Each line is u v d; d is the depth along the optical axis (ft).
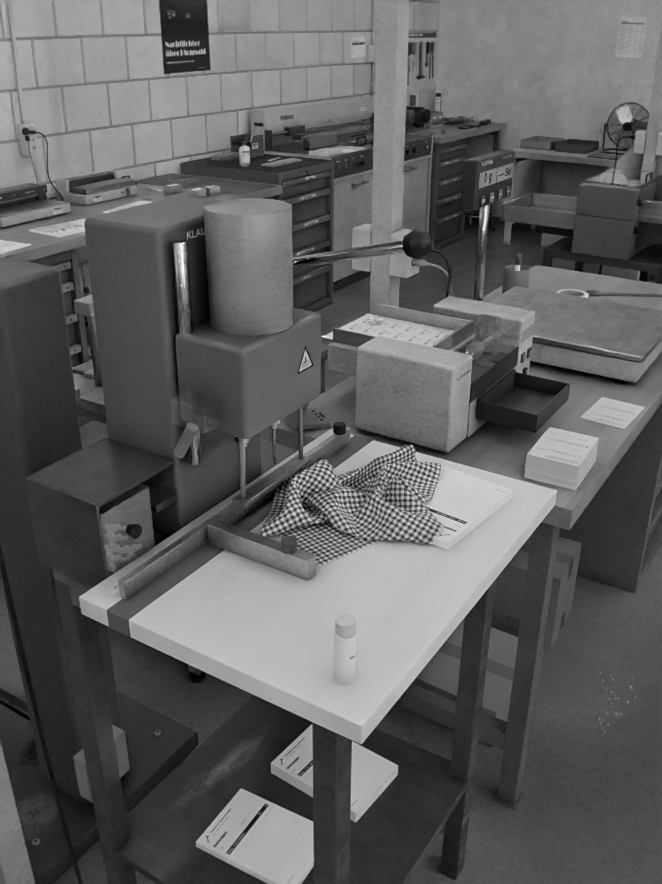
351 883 5.038
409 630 3.786
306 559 4.074
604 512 9.119
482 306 6.924
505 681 7.478
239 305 3.997
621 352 7.050
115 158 15.730
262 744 6.027
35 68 13.834
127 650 8.424
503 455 6.030
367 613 3.894
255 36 18.147
